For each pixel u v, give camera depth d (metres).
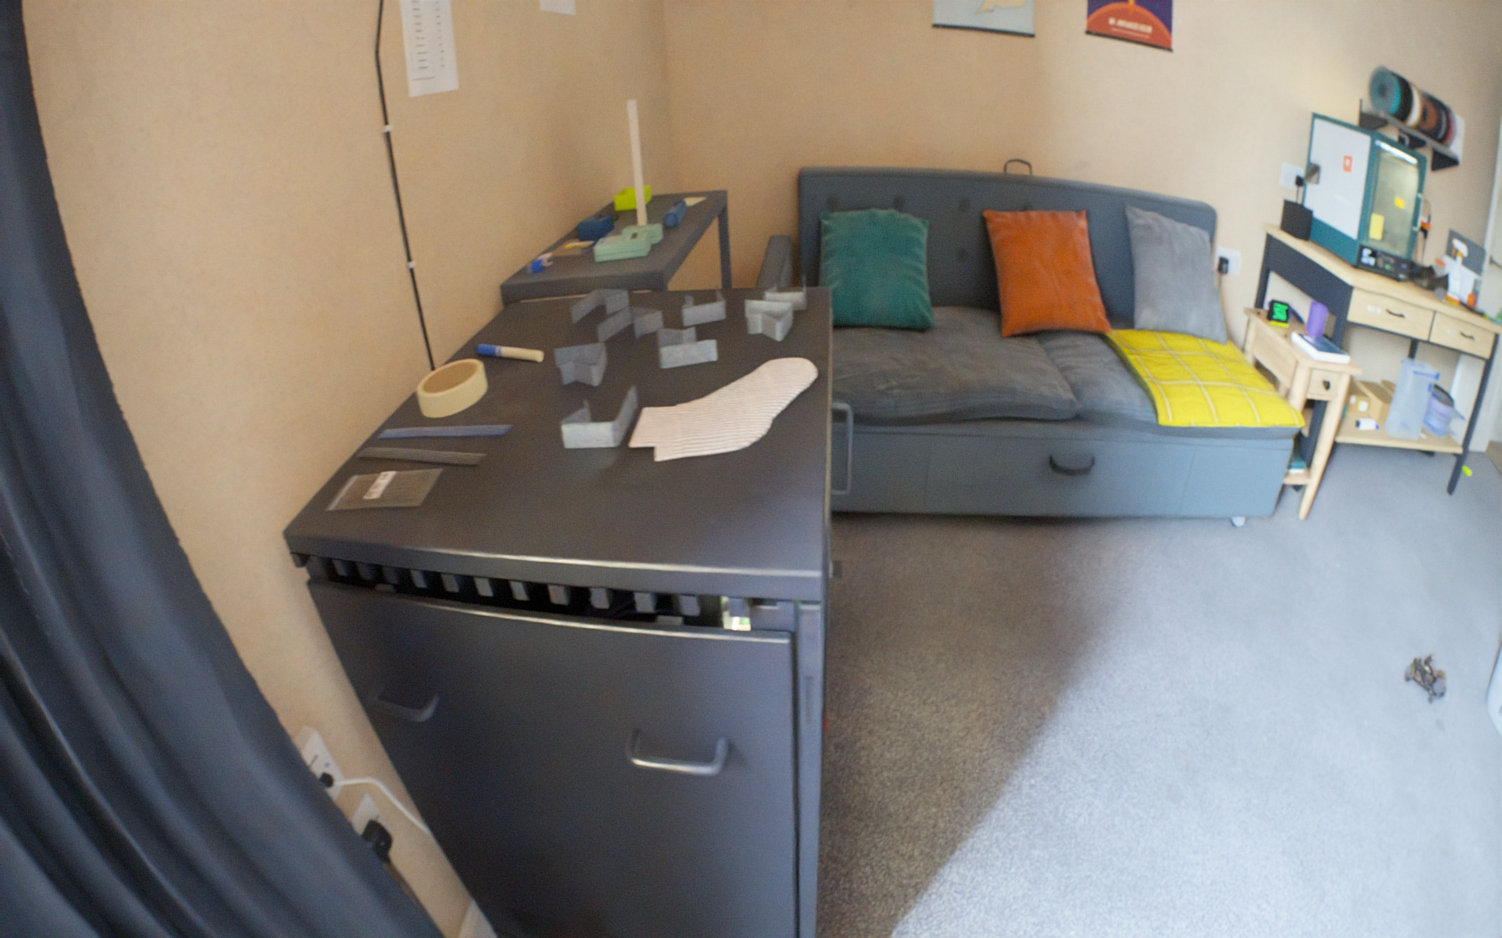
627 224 1.344
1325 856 0.861
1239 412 1.522
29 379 0.203
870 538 1.908
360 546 0.509
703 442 0.584
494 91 1.018
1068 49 1.913
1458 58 1.252
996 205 2.056
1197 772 1.130
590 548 0.481
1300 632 1.358
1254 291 2.144
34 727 0.205
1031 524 1.895
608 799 0.622
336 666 0.679
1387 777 0.922
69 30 0.222
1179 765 1.156
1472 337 1.340
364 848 0.588
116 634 0.300
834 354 1.897
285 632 0.589
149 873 0.288
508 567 0.486
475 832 0.727
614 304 0.915
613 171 1.685
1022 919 0.982
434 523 0.520
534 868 0.741
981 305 2.233
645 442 0.595
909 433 1.734
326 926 0.520
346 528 0.522
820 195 2.143
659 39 2.048
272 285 0.557
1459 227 1.616
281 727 0.482
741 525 0.493
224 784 0.400
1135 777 1.163
